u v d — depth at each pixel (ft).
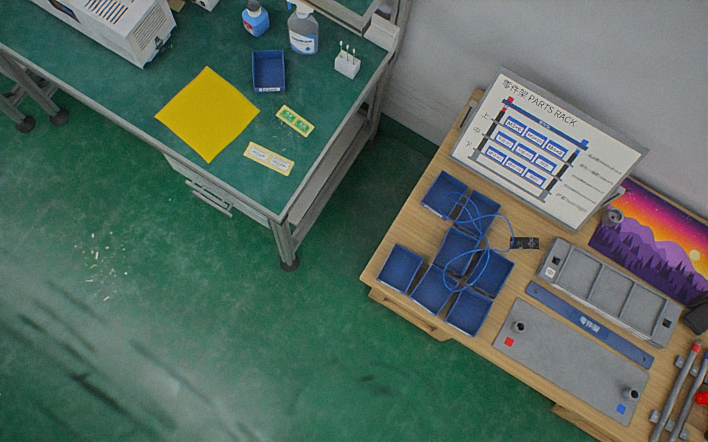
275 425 7.689
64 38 6.156
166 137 5.951
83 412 7.621
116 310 7.943
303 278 8.157
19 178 8.310
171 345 7.867
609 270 5.828
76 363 7.760
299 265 8.197
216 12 6.306
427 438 7.735
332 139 6.025
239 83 6.125
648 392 5.666
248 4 5.966
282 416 7.719
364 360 7.933
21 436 7.521
